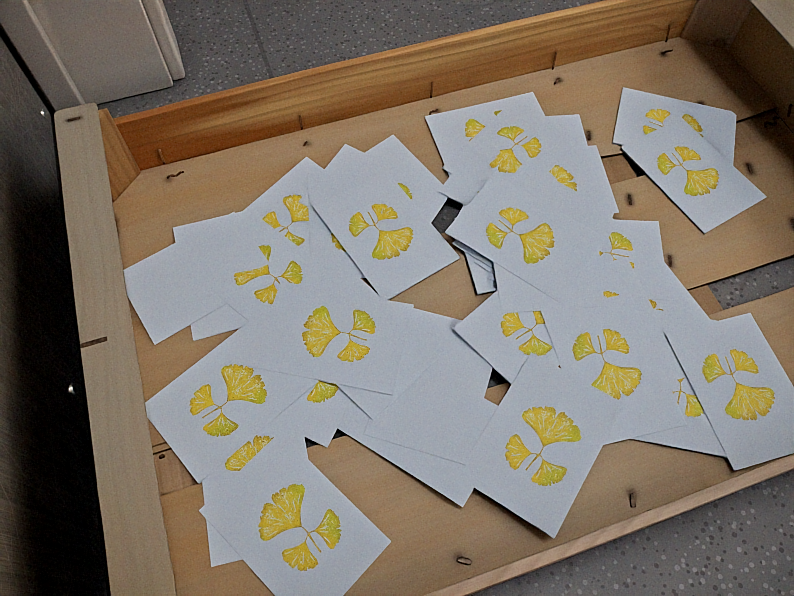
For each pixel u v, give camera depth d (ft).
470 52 1.800
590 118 1.863
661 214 1.703
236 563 1.296
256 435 1.413
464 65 1.836
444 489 1.342
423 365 1.478
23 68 1.697
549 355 1.483
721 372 1.477
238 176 1.760
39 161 1.592
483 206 1.663
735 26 1.927
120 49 1.780
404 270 1.604
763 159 1.793
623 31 1.929
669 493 1.363
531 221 1.645
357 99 1.812
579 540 1.153
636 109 1.875
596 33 1.898
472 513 1.344
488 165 1.763
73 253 1.353
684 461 1.395
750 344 1.512
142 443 1.163
